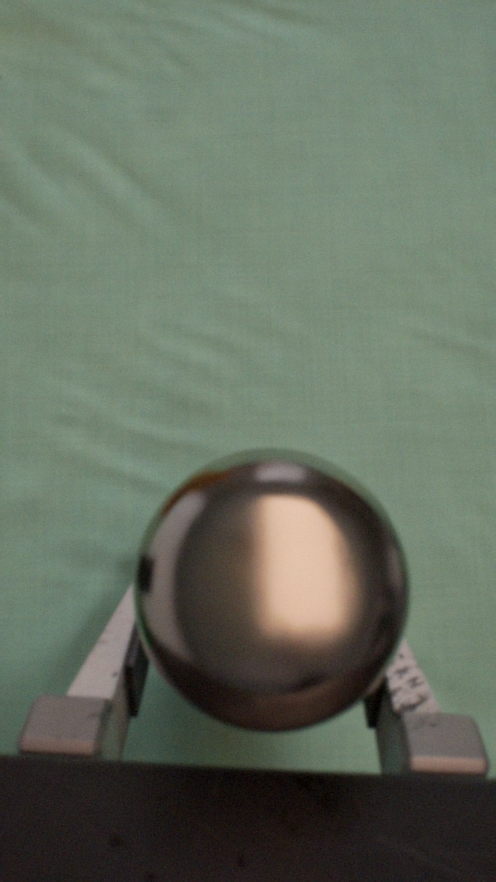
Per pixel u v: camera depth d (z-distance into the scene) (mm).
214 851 85
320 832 88
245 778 95
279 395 354
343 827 88
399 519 343
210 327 360
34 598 334
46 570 337
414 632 333
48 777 94
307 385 355
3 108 383
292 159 379
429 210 374
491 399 354
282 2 397
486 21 396
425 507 344
